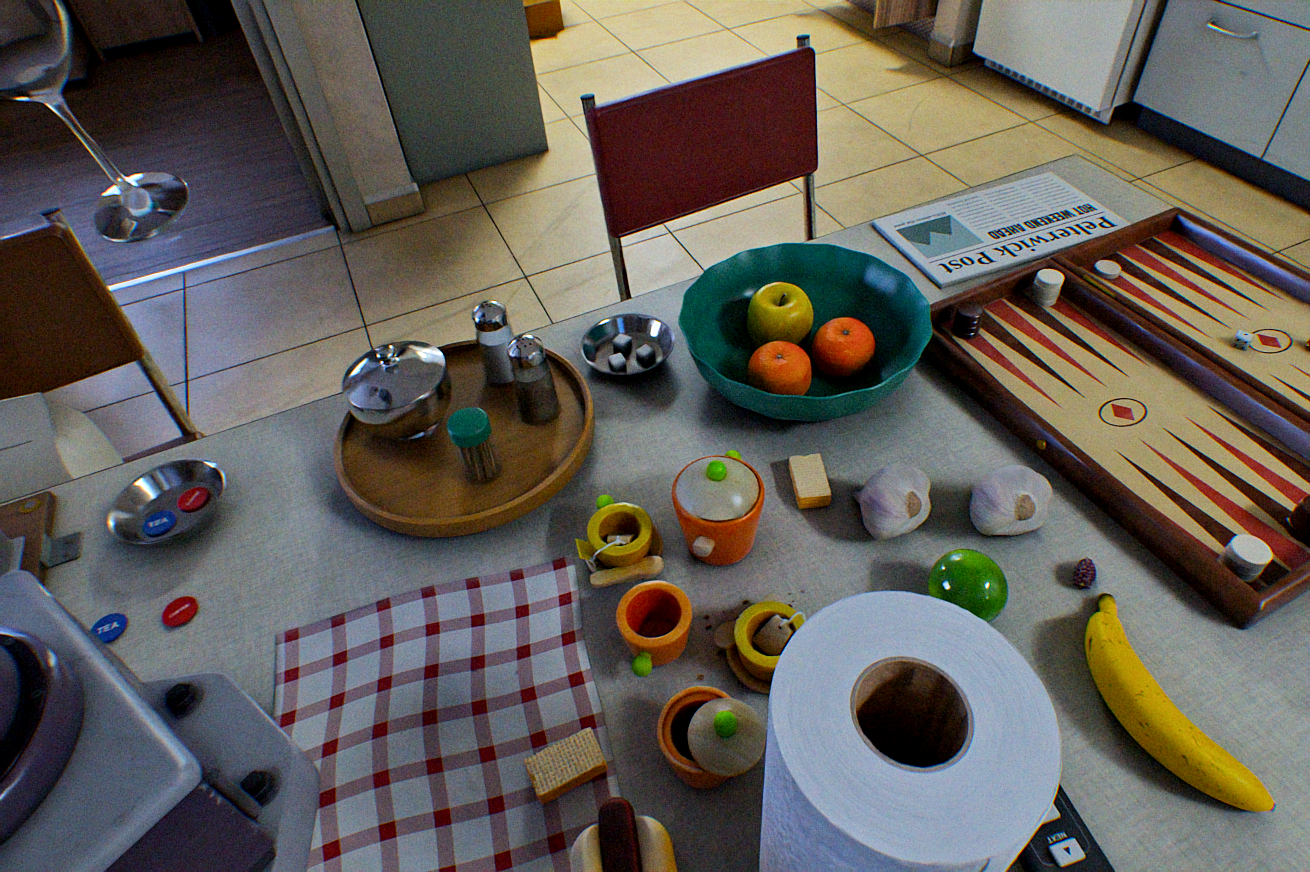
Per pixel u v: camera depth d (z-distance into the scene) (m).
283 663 0.620
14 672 0.386
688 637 0.615
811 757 0.323
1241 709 0.549
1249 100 2.248
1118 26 2.427
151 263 2.460
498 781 0.546
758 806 0.525
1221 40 2.263
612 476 0.736
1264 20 2.146
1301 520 0.622
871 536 0.671
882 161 2.615
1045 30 2.670
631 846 0.471
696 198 1.266
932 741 0.378
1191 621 0.598
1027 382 0.776
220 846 0.426
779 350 0.770
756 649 0.585
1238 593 0.580
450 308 2.195
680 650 0.593
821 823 0.311
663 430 0.774
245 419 1.929
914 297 0.788
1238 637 0.586
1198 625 0.595
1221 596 0.594
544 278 2.267
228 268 2.412
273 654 0.628
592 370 0.843
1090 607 0.611
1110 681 0.537
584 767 0.534
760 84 1.220
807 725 0.332
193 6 3.970
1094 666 0.554
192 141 3.068
